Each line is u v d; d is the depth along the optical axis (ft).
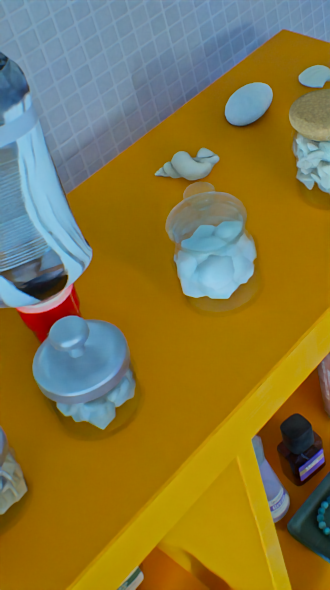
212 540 2.615
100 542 1.741
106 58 2.829
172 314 2.158
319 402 3.502
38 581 1.701
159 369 2.038
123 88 2.933
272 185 2.462
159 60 3.017
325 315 2.092
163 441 1.892
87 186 2.577
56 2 2.603
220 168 2.551
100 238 2.401
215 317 2.131
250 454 2.085
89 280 2.287
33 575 1.712
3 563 1.739
